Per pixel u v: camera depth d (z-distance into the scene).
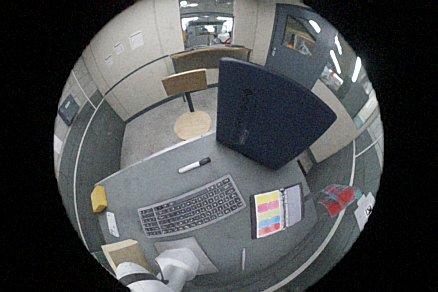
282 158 0.277
